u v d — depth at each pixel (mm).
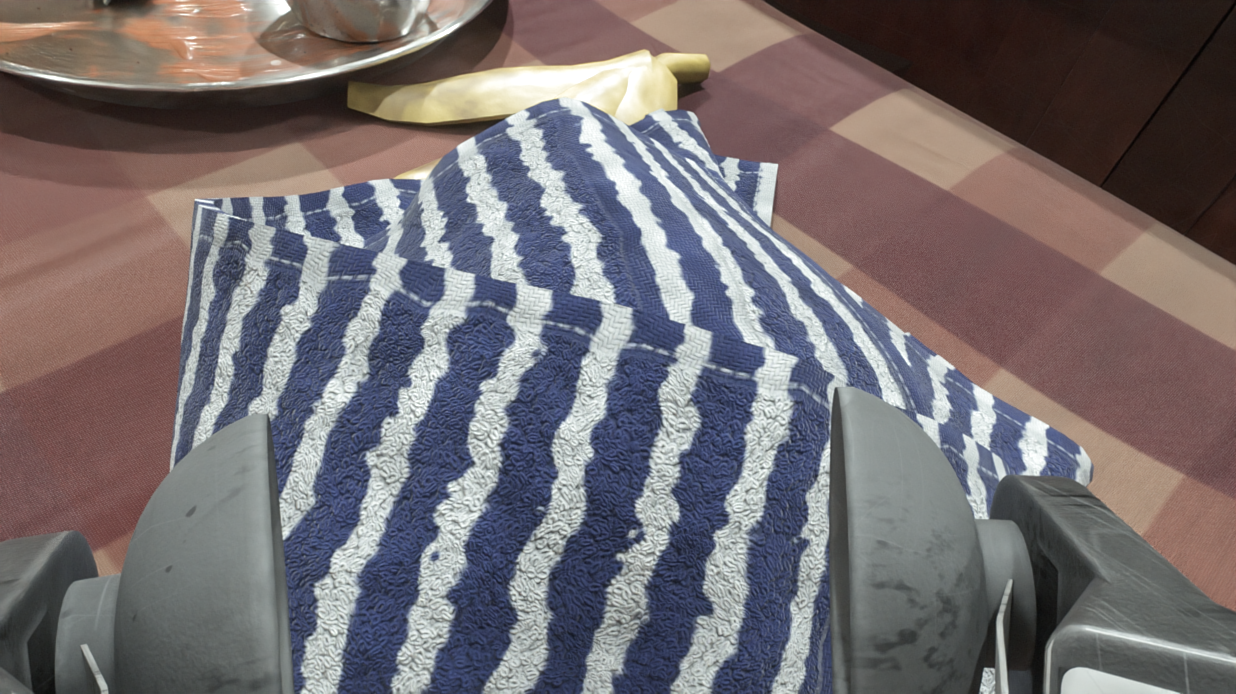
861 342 164
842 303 174
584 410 127
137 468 188
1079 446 203
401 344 135
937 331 247
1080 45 574
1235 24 495
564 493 124
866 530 64
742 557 125
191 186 254
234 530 61
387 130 286
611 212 157
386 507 126
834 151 299
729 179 282
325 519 127
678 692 123
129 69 287
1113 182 587
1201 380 233
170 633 59
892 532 64
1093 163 593
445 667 121
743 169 286
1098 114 576
